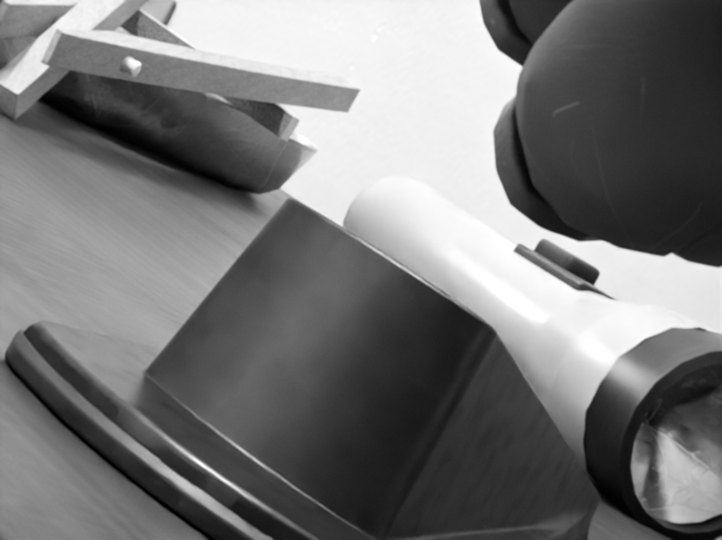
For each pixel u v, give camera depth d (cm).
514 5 12.9
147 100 44.7
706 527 34.1
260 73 44.3
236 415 18.5
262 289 18.9
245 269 19.1
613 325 34.8
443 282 41.2
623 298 52.1
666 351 33.2
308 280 18.7
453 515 20.0
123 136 45.5
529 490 22.5
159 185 41.0
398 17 60.0
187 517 16.9
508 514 22.1
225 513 16.9
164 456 17.2
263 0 64.0
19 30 37.5
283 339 18.6
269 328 18.7
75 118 44.4
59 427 17.6
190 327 19.2
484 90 57.1
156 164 44.8
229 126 47.2
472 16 58.1
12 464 15.7
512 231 55.0
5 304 21.3
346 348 18.4
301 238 19.0
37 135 37.4
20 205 28.3
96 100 43.6
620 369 33.5
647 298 51.7
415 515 18.7
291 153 49.5
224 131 47.2
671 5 10.6
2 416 16.9
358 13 61.1
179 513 17.0
